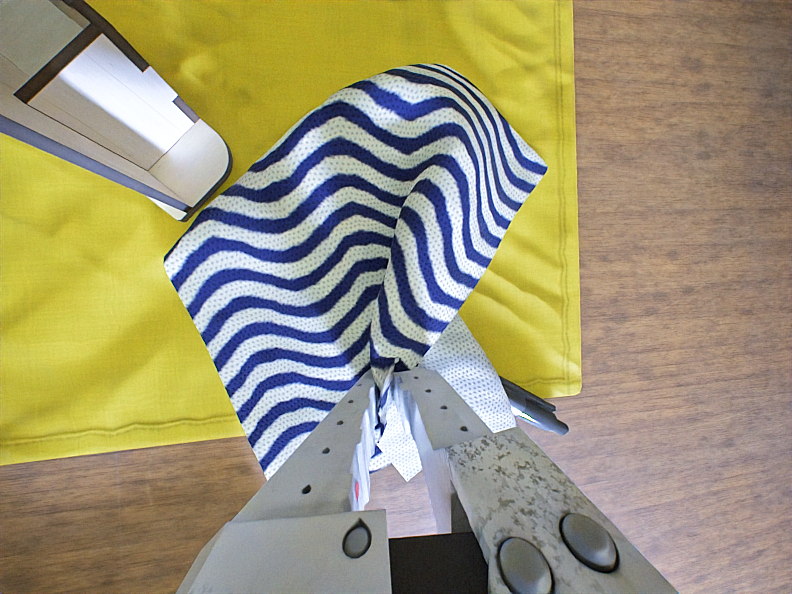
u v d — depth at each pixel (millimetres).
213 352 101
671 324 136
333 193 98
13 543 95
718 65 137
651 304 134
